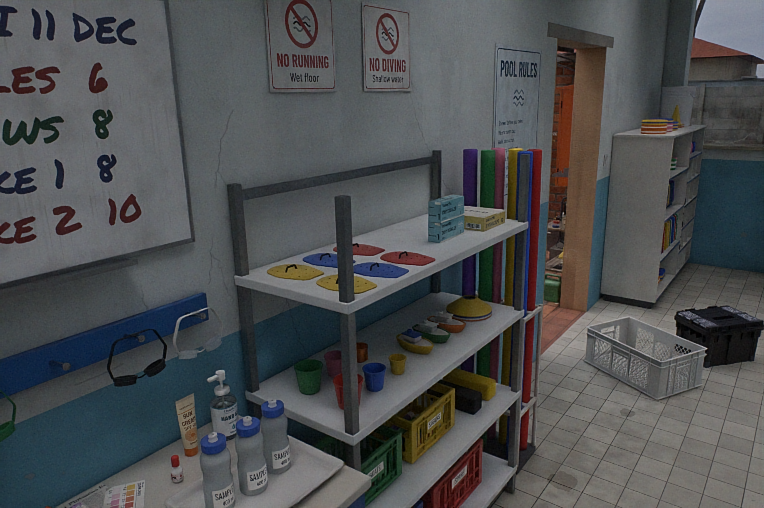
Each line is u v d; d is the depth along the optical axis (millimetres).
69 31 1220
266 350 1846
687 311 3960
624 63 4648
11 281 1198
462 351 2024
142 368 1493
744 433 3044
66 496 1376
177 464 1414
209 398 1685
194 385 1635
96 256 1336
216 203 1608
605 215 4826
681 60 5676
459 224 2087
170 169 1459
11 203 1177
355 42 1983
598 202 4608
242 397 1791
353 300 1453
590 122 4400
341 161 2012
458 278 2845
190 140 1513
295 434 2018
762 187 5510
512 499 2588
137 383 1487
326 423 1596
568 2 3499
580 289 4748
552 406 3346
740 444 2951
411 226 2260
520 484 2686
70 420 1357
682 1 5560
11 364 1213
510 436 2555
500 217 2246
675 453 2890
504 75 2929
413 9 2228
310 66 1819
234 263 1690
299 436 2037
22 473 1286
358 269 1701
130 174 1375
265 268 1745
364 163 2117
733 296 5048
